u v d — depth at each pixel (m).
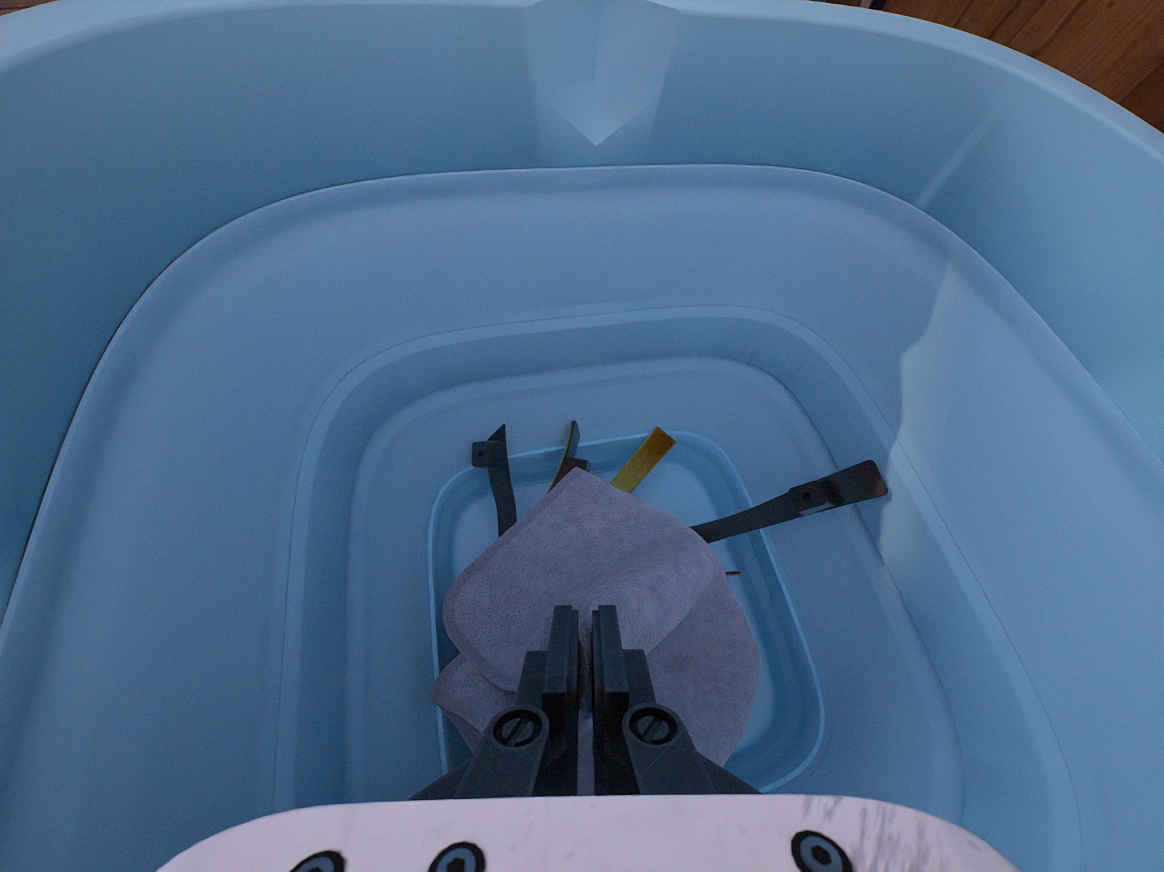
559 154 0.142
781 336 0.208
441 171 0.137
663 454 0.257
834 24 0.125
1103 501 0.128
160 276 0.108
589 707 0.121
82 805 0.076
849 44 0.129
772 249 0.181
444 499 0.241
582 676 0.115
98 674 0.083
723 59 0.128
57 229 0.088
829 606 0.213
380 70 0.112
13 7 0.360
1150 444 0.121
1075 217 0.128
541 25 0.113
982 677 0.154
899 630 0.184
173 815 0.088
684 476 0.297
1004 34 0.708
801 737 0.214
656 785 0.069
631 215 0.162
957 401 0.159
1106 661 0.127
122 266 0.100
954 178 0.147
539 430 0.244
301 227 0.131
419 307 0.164
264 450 0.132
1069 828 0.127
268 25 0.097
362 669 0.158
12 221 0.081
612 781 0.082
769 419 0.239
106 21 0.085
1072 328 0.133
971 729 0.157
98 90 0.087
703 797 0.052
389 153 0.128
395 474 0.205
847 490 0.189
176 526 0.103
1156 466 0.119
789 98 0.141
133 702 0.087
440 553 0.238
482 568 0.200
